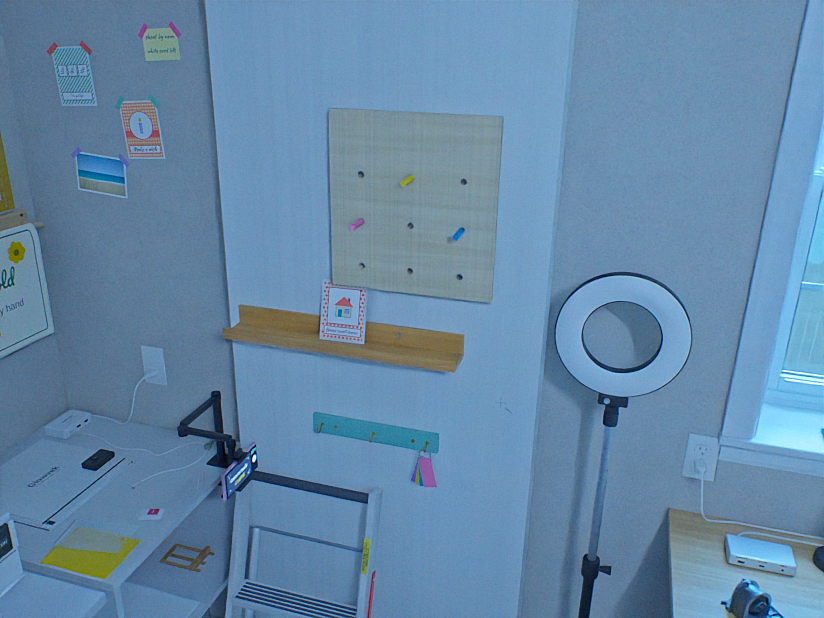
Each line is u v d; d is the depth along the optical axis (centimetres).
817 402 167.9
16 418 197.9
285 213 160.9
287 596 185.4
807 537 159.4
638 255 150.8
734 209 142.1
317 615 179.9
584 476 172.6
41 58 177.6
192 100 169.2
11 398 195.3
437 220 147.1
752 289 144.7
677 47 135.3
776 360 168.4
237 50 151.0
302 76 148.7
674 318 134.9
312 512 189.1
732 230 143.6
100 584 150.0
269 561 200.0
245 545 189.4
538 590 188.3
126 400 208.8
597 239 152.2
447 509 175.7
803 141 133.2
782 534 160.2
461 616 186.1
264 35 148.1
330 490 179.0
